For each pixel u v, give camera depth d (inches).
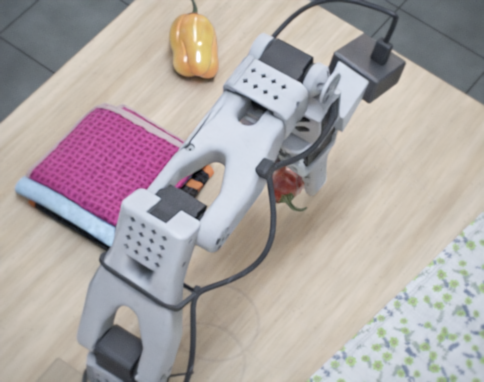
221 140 35.76
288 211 46.34
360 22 95.46
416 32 95.20
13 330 43.34
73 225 45.11
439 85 49.69
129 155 45.82
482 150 48.15
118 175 45.35
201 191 46.63
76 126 46.77
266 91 36.17
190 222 34.03
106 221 44.52
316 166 40.39
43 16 94.44
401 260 45.47
